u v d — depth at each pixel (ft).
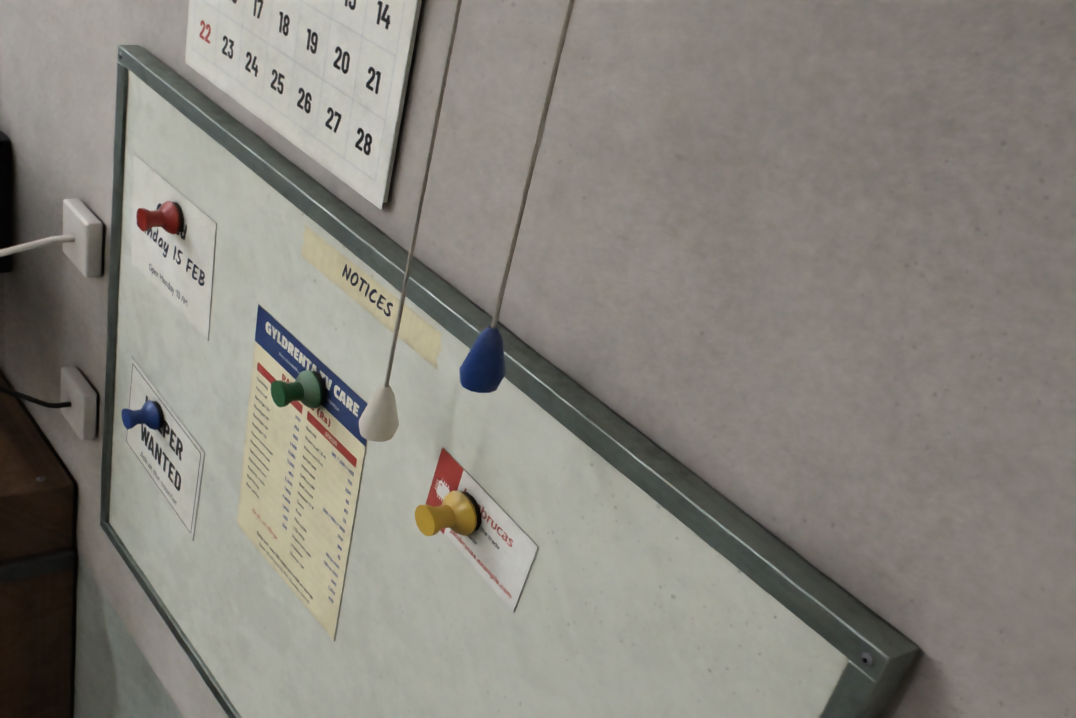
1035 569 1.422
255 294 2.818
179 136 2.993
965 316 1.434
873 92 1.477
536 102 1.980
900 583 1.579
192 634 3.567
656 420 1.891
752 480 1.753
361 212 2.477
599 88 1.856
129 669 4.291
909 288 1.488
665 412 1.872
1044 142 1.320
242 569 3.179
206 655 3.507
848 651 1.588
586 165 1.912
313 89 2.504
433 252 2.296
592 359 1.986
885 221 1.497
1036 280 1.356
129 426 3.396
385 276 2.328
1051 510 1.393
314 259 2.560
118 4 3.277
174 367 3.297
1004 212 1.372
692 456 1.842
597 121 1.873
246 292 2.854
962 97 1.386
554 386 1.996
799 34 1.548
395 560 2.523
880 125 1.478
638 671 1.957
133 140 3.233
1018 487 1.420
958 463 1.478
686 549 1.814
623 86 1.815
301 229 2.584
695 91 1.704
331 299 2.536
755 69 1.613
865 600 1.630
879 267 1.516
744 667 1.763
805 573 1.664
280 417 2.826
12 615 4.541
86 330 3.986
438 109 1.867
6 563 4.398
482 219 2.154
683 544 1.818
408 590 2.503
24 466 4.391
